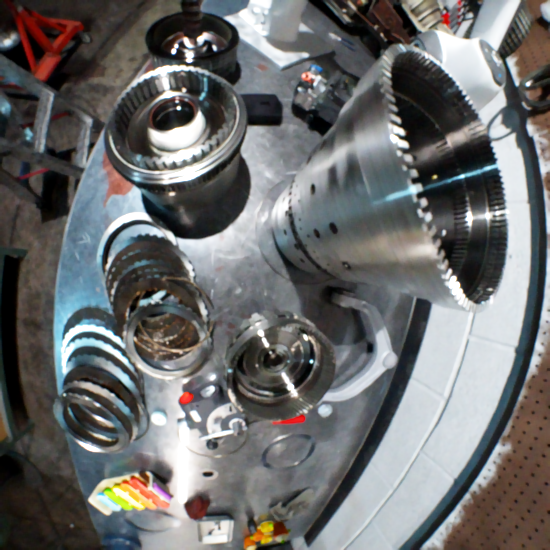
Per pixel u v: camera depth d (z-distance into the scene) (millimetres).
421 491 323
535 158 242
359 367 550
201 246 390
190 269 373
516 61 208
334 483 593
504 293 329
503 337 308
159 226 343
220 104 249
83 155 660
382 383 596
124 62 808
